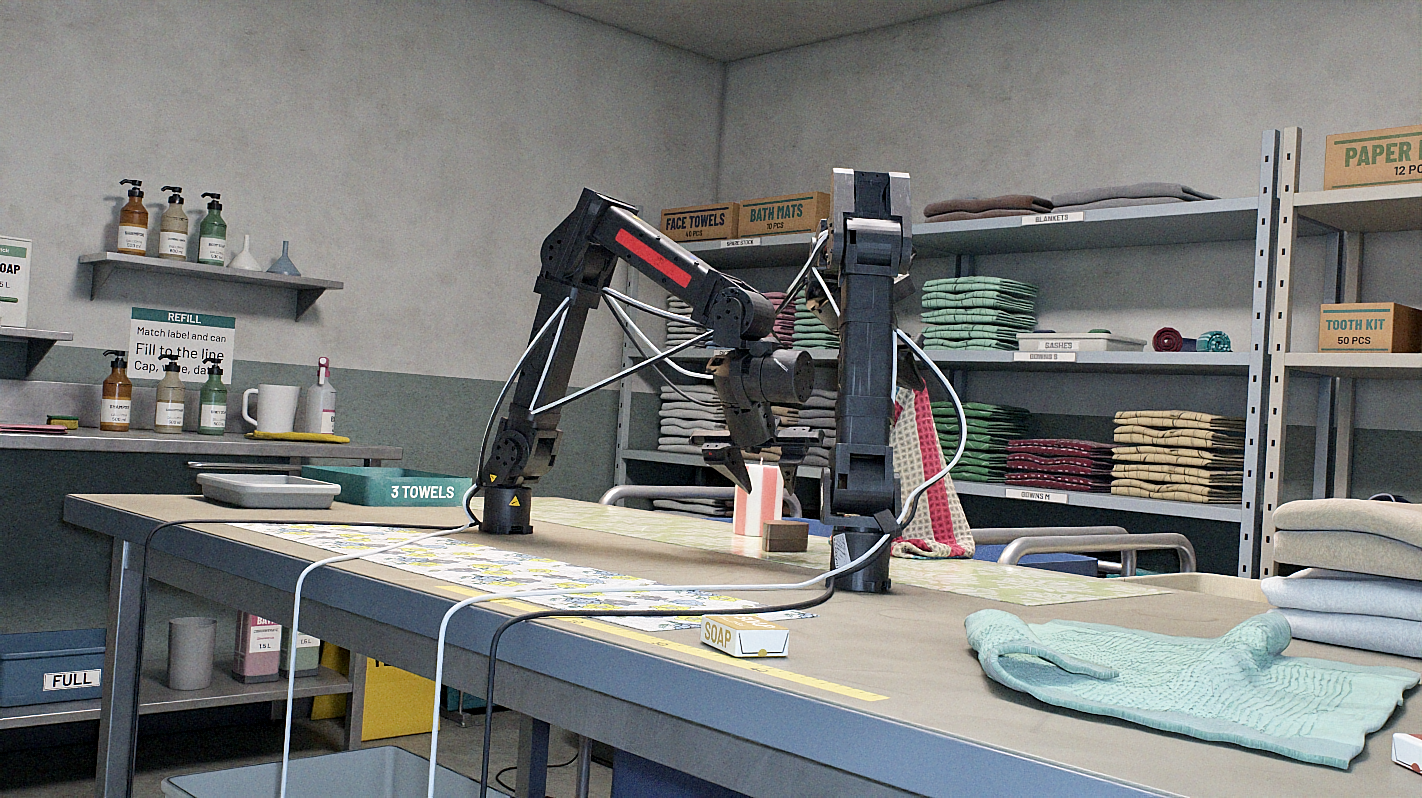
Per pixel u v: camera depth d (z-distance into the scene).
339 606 1.225
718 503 4.681
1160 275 3.787
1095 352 3.427
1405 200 2.919
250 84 3.886
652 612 1.053
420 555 1.364
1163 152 3.805
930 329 3.991
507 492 1.663
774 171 4.976
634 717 0.993
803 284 1.713
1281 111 3.558
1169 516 3.719
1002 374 4.163
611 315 4.853
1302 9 3.534
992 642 0.885
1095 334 3.571
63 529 3.560
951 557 1.715
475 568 1.286
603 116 4.803
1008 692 0.840
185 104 3.756
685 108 5.079
